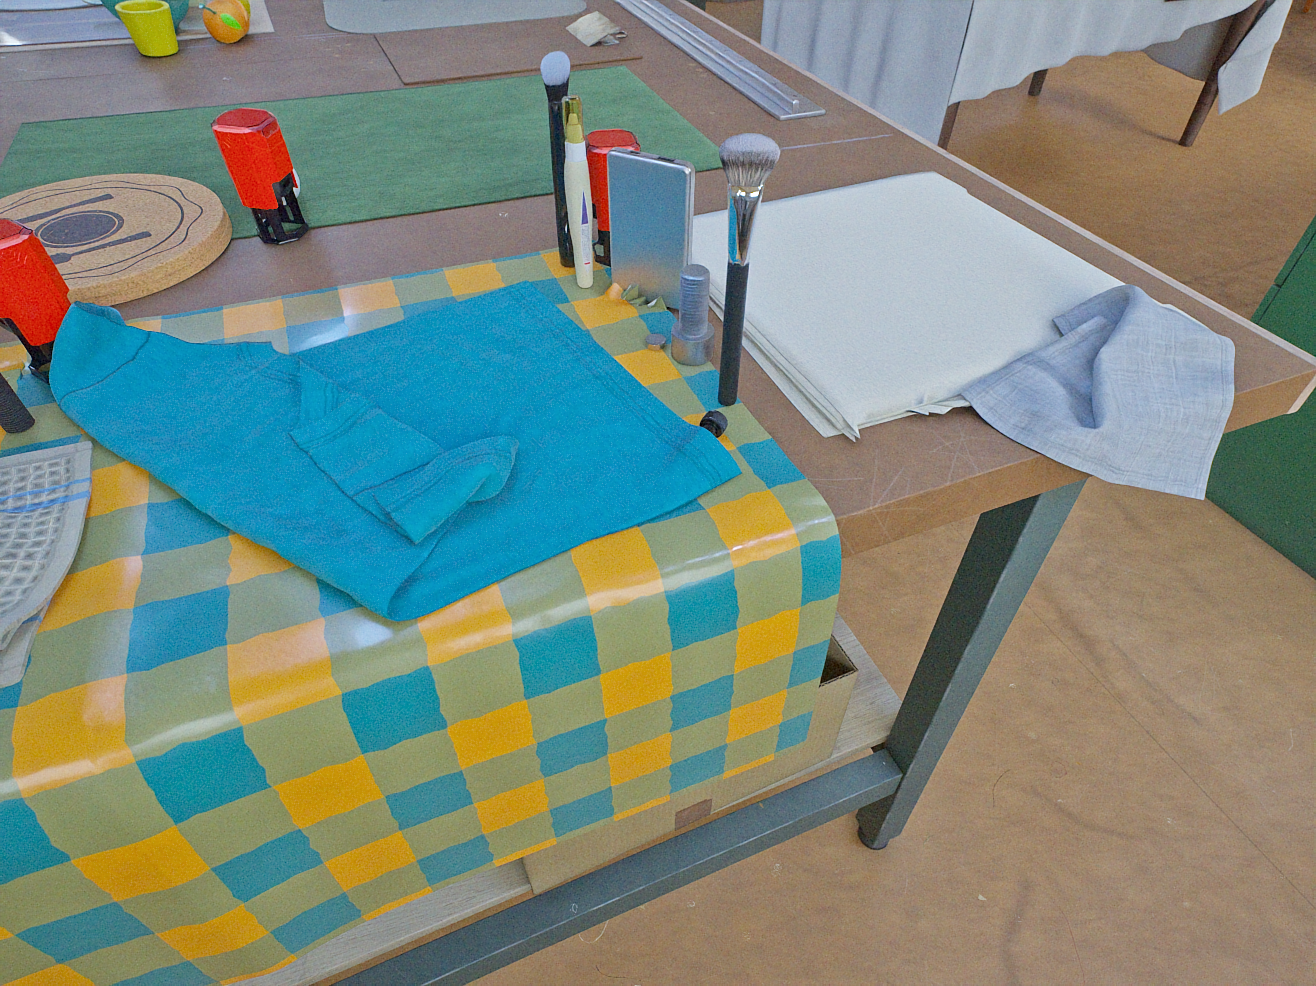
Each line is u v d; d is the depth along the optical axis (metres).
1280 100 3.671
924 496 0.461
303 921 0.455
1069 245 0.683
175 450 0.458
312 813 0.397
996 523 0.716
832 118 0.906
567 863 0.865
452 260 0.653
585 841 0.847
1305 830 1.225
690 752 0.514
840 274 0.622
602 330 0.576
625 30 1.164
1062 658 1.444
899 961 1.084
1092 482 1.789
